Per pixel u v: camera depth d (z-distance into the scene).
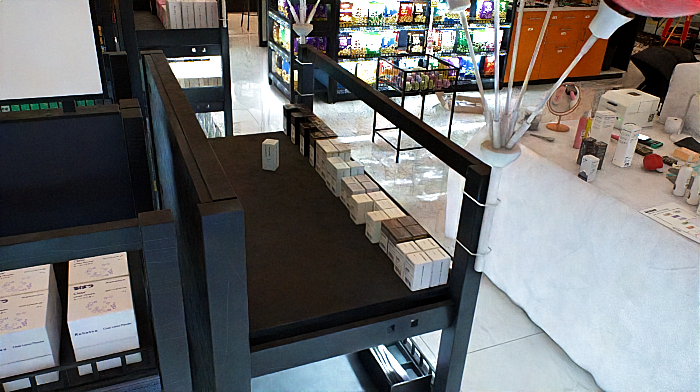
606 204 2.268
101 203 0.966
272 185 1.176
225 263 0.670
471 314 0.885
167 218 0.621
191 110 0.937
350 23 5.366
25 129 0.868
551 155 2.688
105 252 0.604
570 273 2.461
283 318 0.804
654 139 2.958
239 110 5.306
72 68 0.866
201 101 2.407
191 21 2.282
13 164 0.883
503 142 0.736
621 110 3.022
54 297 0.741
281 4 5.416
